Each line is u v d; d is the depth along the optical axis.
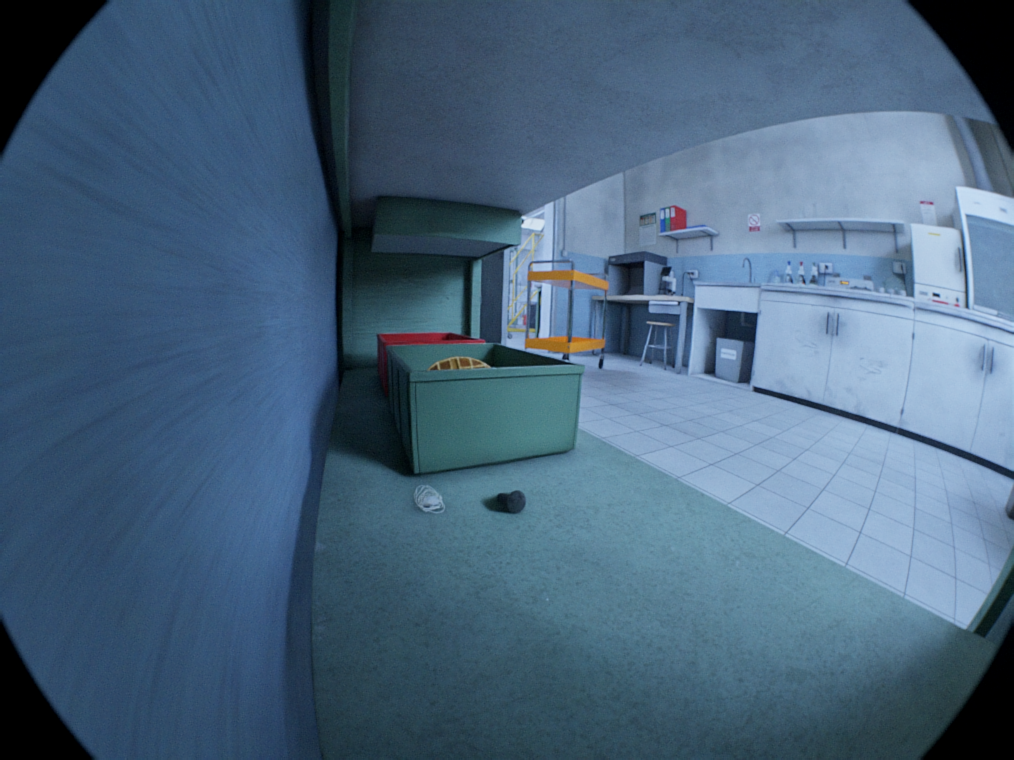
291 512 0.372
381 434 0.683
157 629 0.063
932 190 0.718
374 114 0.456
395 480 0.496
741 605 0.235
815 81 0.184
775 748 0.080
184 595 0.096
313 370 0.710
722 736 0.110
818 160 1.682
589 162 0.678
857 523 0.564
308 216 0.548
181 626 0.082
